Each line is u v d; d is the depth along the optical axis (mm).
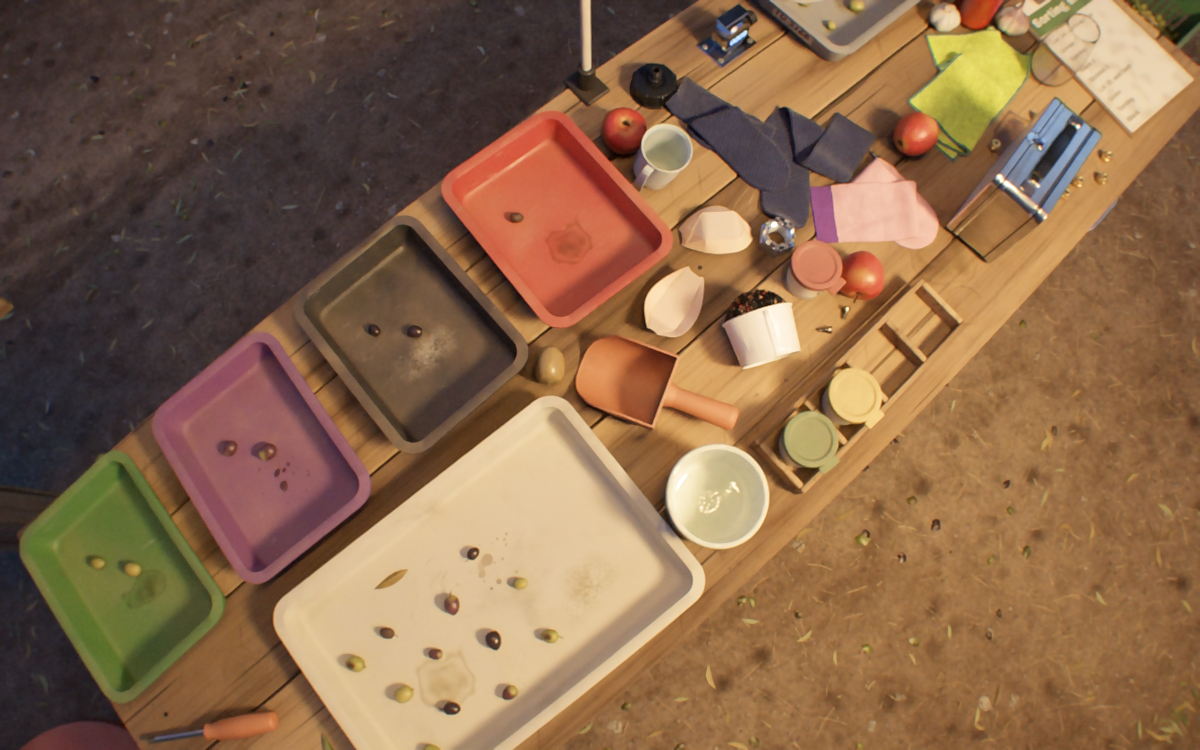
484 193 1019
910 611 1688
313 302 946
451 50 2104
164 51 2129
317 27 2132
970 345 965
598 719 1632
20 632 1668
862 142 1041
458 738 836
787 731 1622
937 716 1623
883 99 1066
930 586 1703
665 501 849
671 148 996
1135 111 1065
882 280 932
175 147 2029
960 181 1031
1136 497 1753
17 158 2036
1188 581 1693
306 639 850
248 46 2124
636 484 919
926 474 1776
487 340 964
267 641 867
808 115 1058
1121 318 1884
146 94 2084
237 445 928
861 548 1730
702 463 903
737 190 1024
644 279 989
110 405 1827
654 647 868
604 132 993
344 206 1970
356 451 930
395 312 974
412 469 924
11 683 1633
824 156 1016
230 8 2167
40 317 1894
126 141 2040
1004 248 937
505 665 859
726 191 1023
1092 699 1621
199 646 864
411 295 980
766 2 1084
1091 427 1803
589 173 1020
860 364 950
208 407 940
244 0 2174
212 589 835
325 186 1986
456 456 928
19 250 1950
